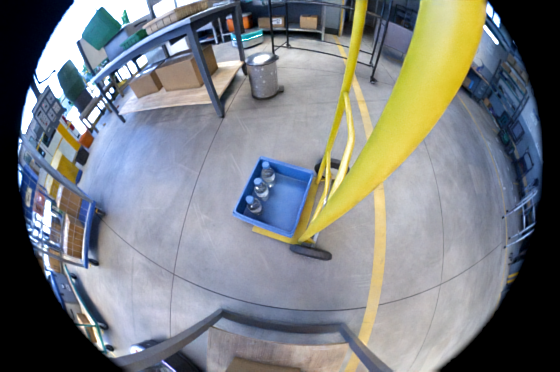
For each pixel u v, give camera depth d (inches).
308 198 35.37
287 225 32.11
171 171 40.65
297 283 26.34
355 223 31.99
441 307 13.63
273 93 52.51
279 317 22.22
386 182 36.29
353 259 27.94
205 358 13.34
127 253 26.90
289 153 41.87
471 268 15.70
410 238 28.09
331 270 27.25
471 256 18.22
